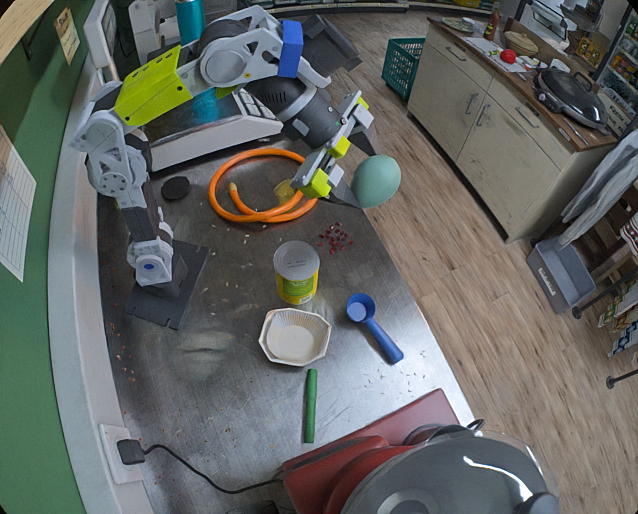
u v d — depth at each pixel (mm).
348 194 416
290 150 855
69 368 375
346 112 399
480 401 1408
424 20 3523
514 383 1450
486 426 1348
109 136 302
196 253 683
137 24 847
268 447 524
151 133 715
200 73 287
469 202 1982
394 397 579
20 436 242
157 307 620
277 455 518
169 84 284
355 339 629
